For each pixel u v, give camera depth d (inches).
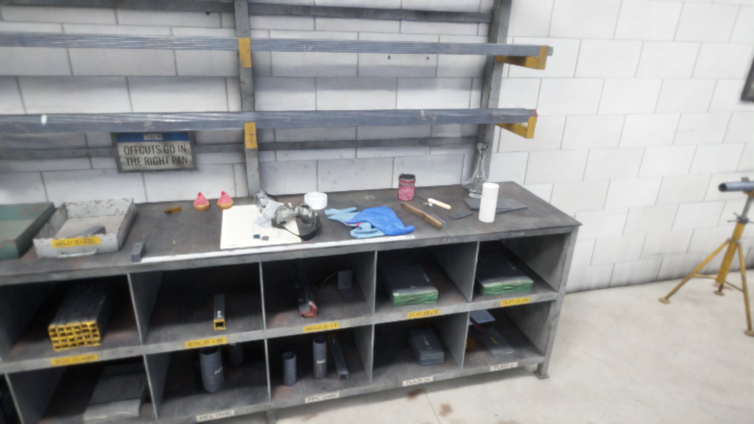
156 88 81.33
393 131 95.73
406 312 80.52
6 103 76.42
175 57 80.33
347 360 90.81
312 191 96.14
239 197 88.21
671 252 131.01
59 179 82.82
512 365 92.53
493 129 97.56
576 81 102.37
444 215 83.70
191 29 79.27
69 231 72.16
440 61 92.70
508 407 88.53
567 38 98.01
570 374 97.48
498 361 92.11
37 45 61.89
